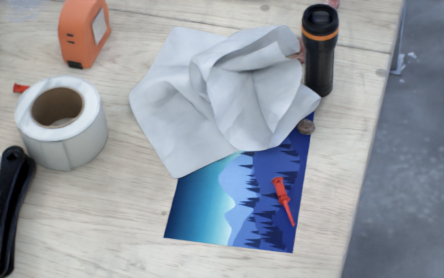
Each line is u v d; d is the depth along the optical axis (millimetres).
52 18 1048
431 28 2247
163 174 891
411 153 1999
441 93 2106
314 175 878
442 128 2039
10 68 1000
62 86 908
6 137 935
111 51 1006
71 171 900
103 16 982
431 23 2258
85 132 874
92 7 957
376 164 1986
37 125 877
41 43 1022
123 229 853
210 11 1037
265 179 879
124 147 916
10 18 1054
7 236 834
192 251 832
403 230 1872
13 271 830
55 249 843
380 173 1970
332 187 868
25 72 994
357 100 936
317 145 902
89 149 895
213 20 1027
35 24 1044
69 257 836
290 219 838
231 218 852
